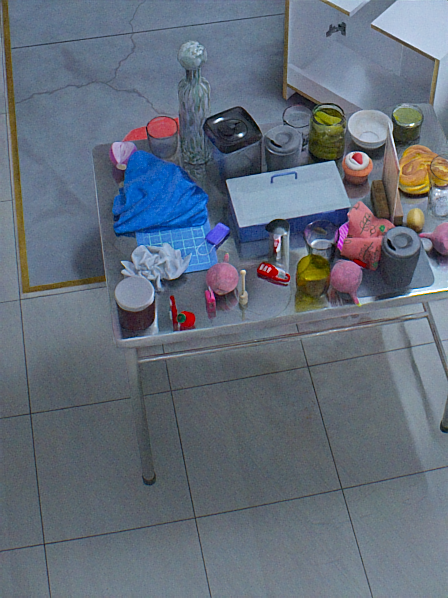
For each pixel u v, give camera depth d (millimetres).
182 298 2674
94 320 3485
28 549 2936
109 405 3275
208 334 2633
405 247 2653
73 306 3517
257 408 3299
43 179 3881
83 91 4193
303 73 4088
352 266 2677
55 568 2904
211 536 3003
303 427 3262
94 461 3142
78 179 3890
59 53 4331
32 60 4296
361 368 3416
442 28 3722
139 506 3052
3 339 3413
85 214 3783
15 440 3171
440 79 3688
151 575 2910
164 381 3346
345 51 4300
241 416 3277
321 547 2997
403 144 3066
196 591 2886
